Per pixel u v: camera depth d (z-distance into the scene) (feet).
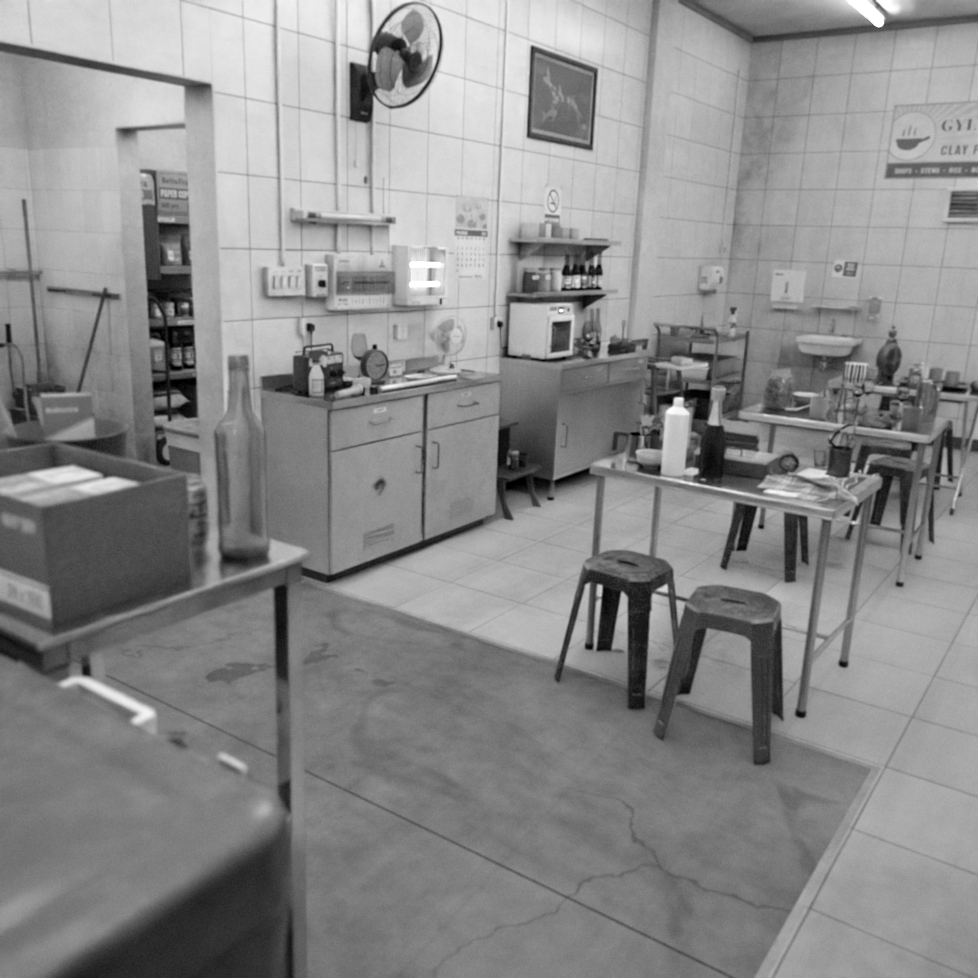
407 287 15.570
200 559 4.501
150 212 19.105
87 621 3.745
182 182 21.245
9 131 19.402
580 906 7.291
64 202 19.394
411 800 8.581
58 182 19.380
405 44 13.775
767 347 27.909
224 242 12.777
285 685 4.788
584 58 19.446
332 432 13.092
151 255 19.299
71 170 19.044
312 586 13.730
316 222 14.099
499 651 11.777
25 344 20.469
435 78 15.739
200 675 10.849
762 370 28.129
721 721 10.236
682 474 10.829
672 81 22.916
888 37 24.538
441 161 16.249
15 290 20.081
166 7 11.459
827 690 11.063
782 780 9.139
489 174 17.459
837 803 8.793
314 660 11.337
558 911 7.228
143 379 19.473
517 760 9.310
